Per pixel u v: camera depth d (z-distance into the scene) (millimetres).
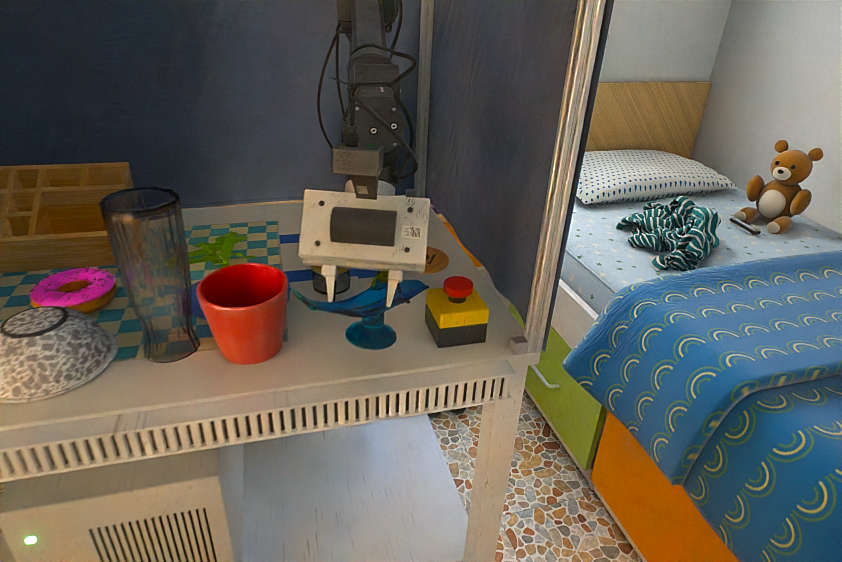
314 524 1061
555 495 1431
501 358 721
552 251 664
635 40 1950
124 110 1000
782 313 1135
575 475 1491
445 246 1009
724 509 938
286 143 1114
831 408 915
